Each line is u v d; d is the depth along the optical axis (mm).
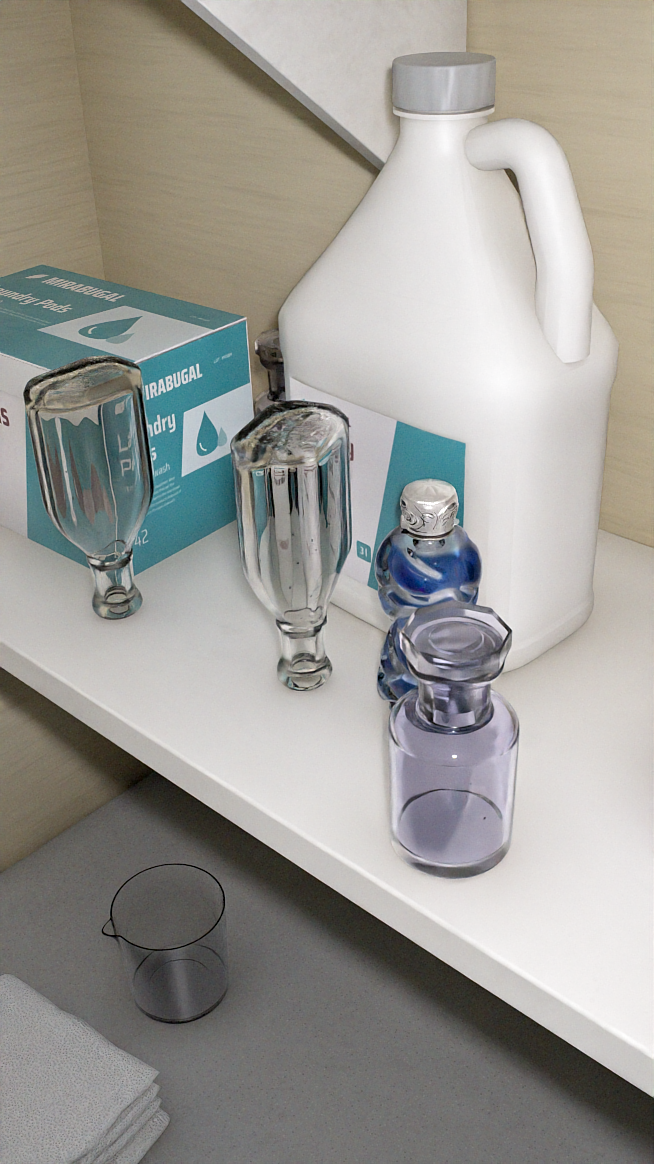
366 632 599
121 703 556
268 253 782
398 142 502
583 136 587
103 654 591
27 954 963
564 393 497
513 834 472
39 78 818
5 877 1039
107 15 792
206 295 844
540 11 574
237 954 956
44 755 1050
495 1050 868
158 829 1085
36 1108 765
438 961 942
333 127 567
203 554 674
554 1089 837
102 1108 765
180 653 590
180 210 825
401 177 499
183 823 1091
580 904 438
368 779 504
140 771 1155
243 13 492
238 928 979
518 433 493
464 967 435
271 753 521
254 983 930
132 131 825
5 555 681
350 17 538
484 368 482
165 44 766
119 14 784
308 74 531
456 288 488
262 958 951
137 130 821
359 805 490
